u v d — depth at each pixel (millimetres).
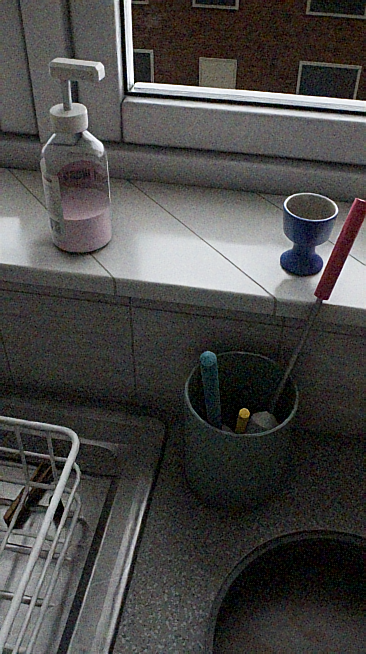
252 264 575
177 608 519
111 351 641
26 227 621
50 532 576
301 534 512
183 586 534
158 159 678
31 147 698
